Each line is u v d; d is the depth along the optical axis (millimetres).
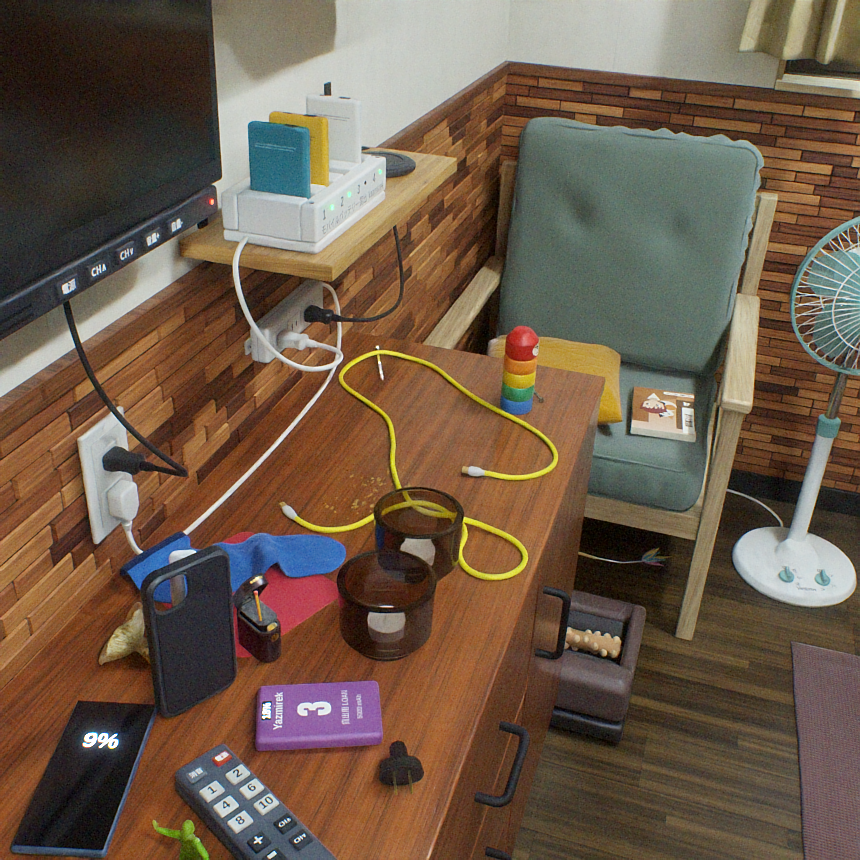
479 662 938
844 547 2414
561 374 1469
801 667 2037
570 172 2122
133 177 820
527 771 1478
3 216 680
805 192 2208
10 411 818
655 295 2153
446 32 1810
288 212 1015
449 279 2141
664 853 1645
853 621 2177
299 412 1335
